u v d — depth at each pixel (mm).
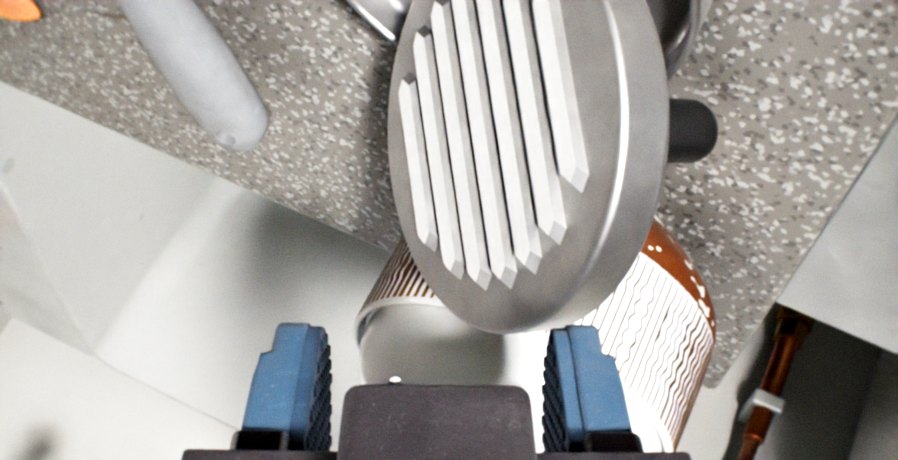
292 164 527
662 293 390
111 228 1038
